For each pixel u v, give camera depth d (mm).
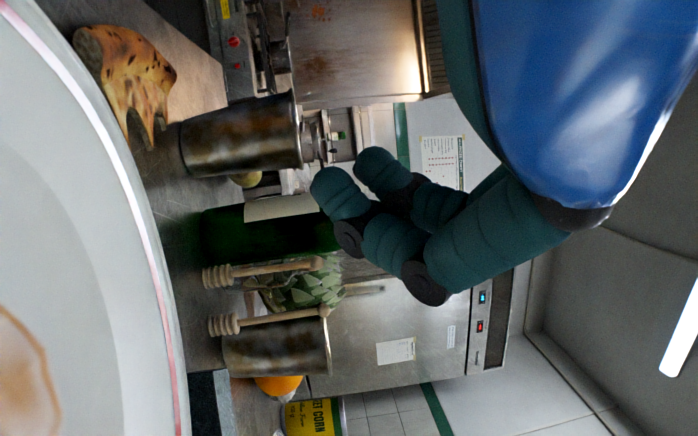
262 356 342
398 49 1858
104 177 146
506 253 70
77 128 124
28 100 101
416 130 2099
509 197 63
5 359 91
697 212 1292
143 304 179
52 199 119
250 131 278
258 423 447
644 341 1658
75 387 123
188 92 308
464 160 2191
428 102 2021
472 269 82
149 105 211
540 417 1982
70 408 118
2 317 92
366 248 109
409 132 2104
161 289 192
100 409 137
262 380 440
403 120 2063
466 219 76
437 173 2225
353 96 1974
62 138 118
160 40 239
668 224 1426
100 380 142
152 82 215
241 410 381
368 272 1851
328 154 2042
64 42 109
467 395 2286
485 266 77
